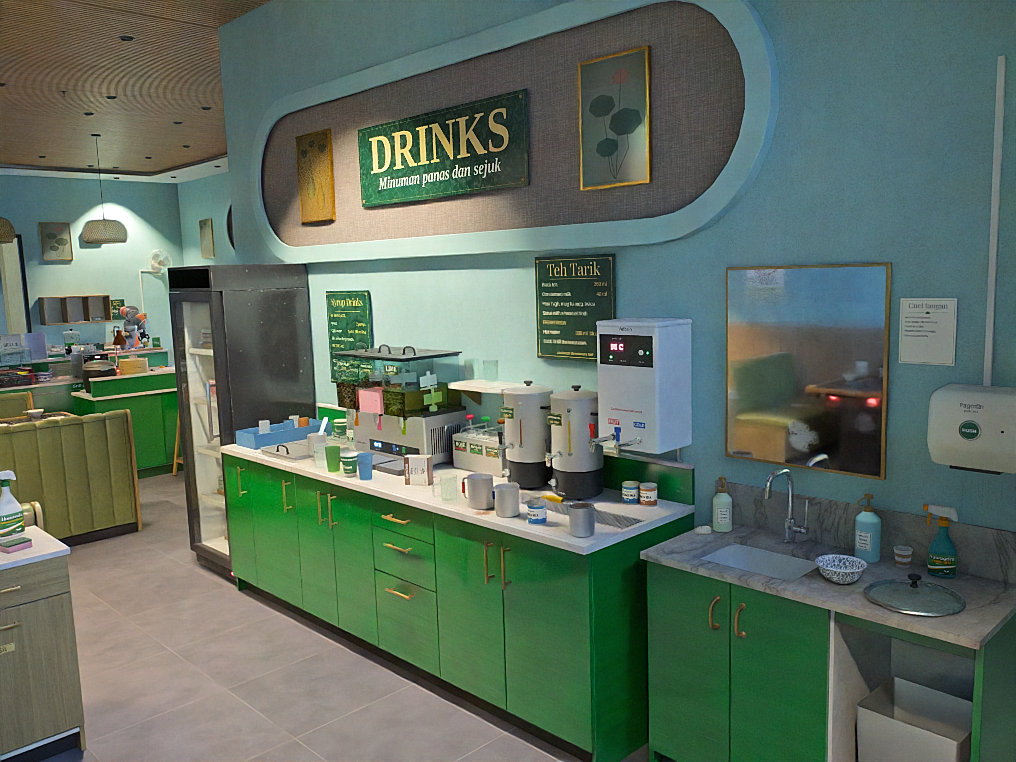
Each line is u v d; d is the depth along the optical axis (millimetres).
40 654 3177
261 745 3337
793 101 2894
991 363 2536
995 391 2480
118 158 11471
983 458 2471
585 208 3596
